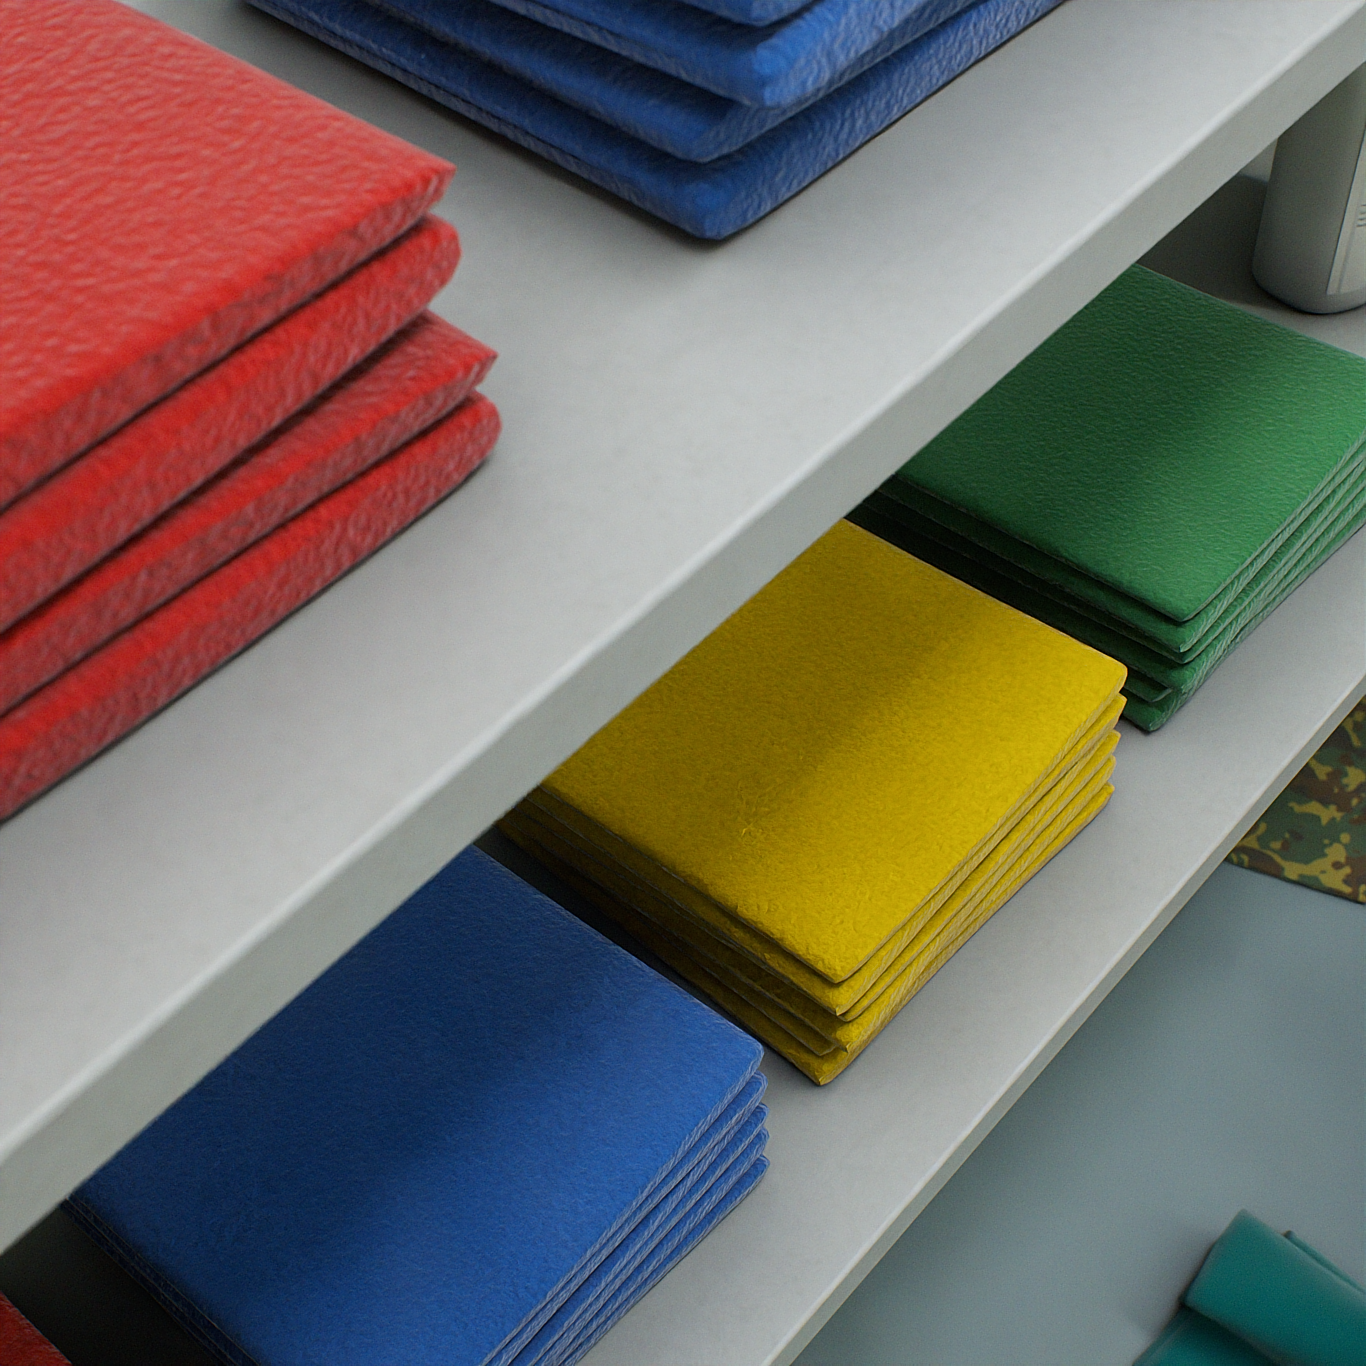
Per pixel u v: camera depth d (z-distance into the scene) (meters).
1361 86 0.797
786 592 0.699
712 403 0.352
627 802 0.645
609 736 0.663
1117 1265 1.155
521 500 0.339
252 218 0.299
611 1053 0.583
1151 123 0.401
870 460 0.356
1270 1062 1.236
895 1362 1.125
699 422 0.349
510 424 0.351
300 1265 0.546
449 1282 0.541
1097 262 0.388
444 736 0.305
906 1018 0.660
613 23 0.361
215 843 0.294
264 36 0.440
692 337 0.364
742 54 0.348
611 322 0.369
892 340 0.361
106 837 0.296
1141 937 0.680
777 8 0.342
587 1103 0.574
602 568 0.327
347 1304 0.538
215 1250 0.550
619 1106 0.572
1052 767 0.651
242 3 0.450
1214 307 0.792
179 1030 0.279
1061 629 0.734
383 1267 0.545
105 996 0.277
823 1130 0.635
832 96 0.387
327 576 0.323
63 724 0.295
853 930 0.608
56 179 0.307
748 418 0.349
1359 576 0.779
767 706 0.667
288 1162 0.566
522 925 0.615
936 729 0.658
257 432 0.303
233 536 0.306
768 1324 0.594
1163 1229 1.168
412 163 0.310
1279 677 0.748
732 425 0.348
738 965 0.641
